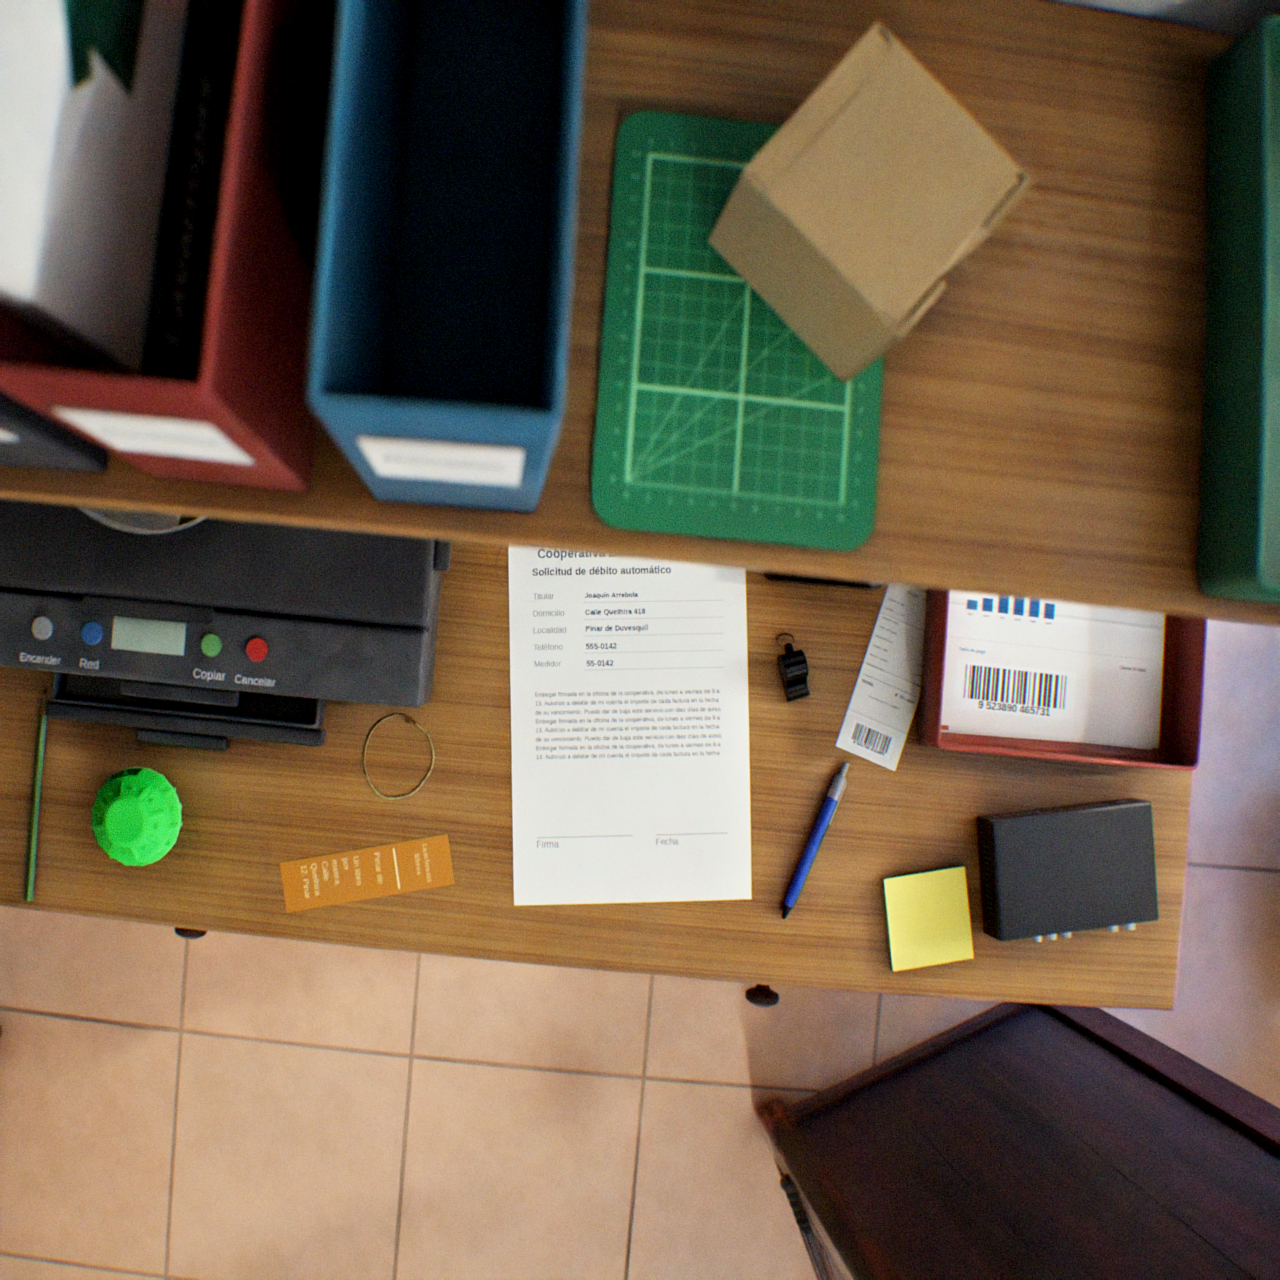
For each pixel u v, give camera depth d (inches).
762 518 21.25
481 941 40.63
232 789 40.78
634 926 40.66
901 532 21.36
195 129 18.23
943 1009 69.86
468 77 21.49
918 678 40.94
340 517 21.34
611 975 69.88
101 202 15.30
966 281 21.51
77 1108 69.53
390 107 18.72
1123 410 21.44
